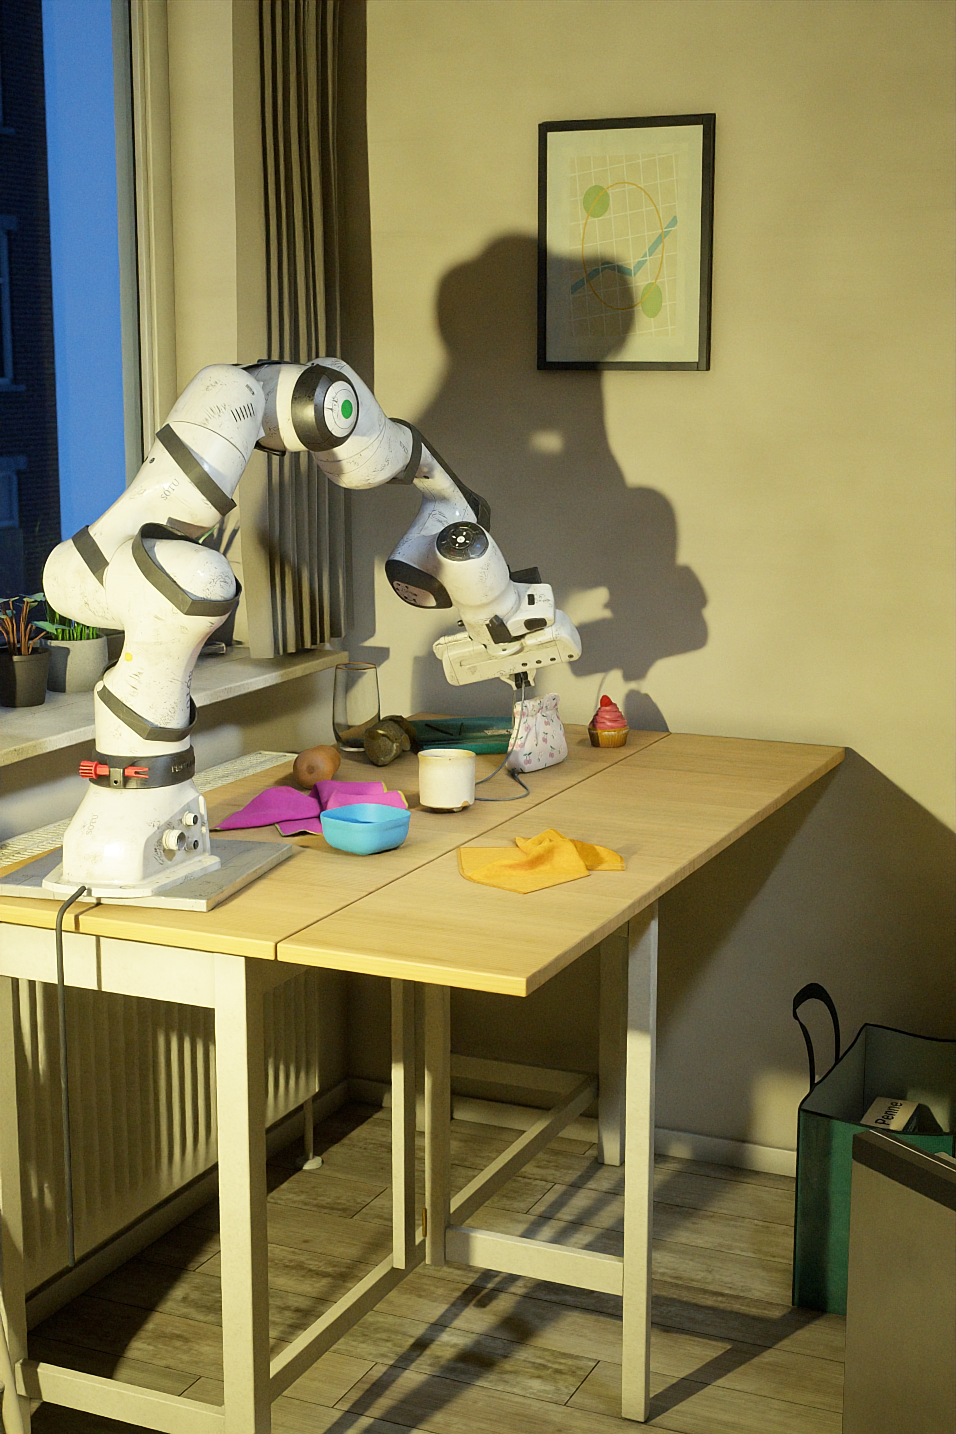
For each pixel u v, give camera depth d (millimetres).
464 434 3364
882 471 3084
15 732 2583
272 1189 3281
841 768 3189
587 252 3211
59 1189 2651
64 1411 2595
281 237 3044
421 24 3276
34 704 2772
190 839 2332
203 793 2823
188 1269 2996
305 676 3413
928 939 3176
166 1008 2863
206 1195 3221
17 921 2250
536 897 2290
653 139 3136
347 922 2187
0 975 2335
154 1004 2830
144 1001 2798
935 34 2947
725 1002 3338
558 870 2395
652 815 2693
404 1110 2624
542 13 3188
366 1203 3227
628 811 2716
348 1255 3042
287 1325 2824
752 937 3299
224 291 3236
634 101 3150
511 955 2071
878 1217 2365
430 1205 2639
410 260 3353
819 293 3080
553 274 3242
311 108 3110
